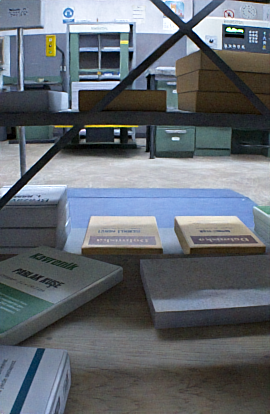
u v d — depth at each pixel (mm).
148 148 4634
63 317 636
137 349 554
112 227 1222
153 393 462
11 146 5315
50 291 659
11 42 5924
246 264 774
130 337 583
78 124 930
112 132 5084
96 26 4597
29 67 6043
